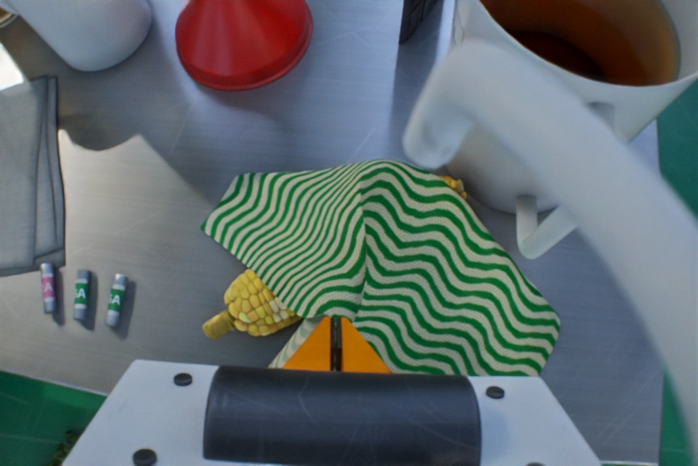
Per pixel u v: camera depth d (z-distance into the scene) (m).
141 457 0.123
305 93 0.436
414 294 0.367
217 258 0.400
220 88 0.439
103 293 0.397
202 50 0.418
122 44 0.440
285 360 0.336
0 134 0.439
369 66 0.440
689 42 0.261
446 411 0.133
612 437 0.346
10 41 0.477
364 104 0.430
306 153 0.420
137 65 0.455
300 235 0.353
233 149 0.425
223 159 0.423
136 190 0.420
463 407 0.134
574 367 0.362
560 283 0.380
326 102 0.432
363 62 0.441
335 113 0.429
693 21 0.257
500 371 0.362
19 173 0.426
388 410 0.133
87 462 0.120
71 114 0.446
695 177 1.277
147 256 0.404
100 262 0.405
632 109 0.231
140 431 0.136
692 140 1.306
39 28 0.392
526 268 0.384
